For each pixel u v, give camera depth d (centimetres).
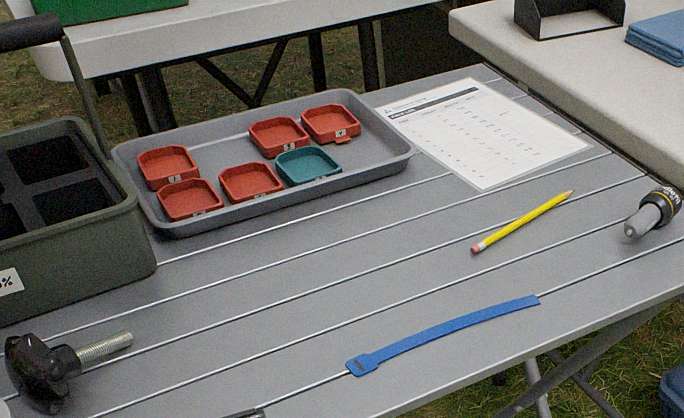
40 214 63.7
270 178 74.3
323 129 80.9
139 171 75.9
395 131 77.5
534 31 98.1
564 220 70.8
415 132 81.8
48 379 51.4
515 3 100.5
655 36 94.4
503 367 58.4
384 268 65.8
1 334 59.8
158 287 63.9
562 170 76.8
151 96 111.3
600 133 87.8
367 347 58.9
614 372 158.0
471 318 61.0
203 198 71.8
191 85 247.1
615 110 85.5
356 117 83.1
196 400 55.1
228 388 55.9
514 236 69.0
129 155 76.1
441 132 81.8
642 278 64.9
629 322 74.7
